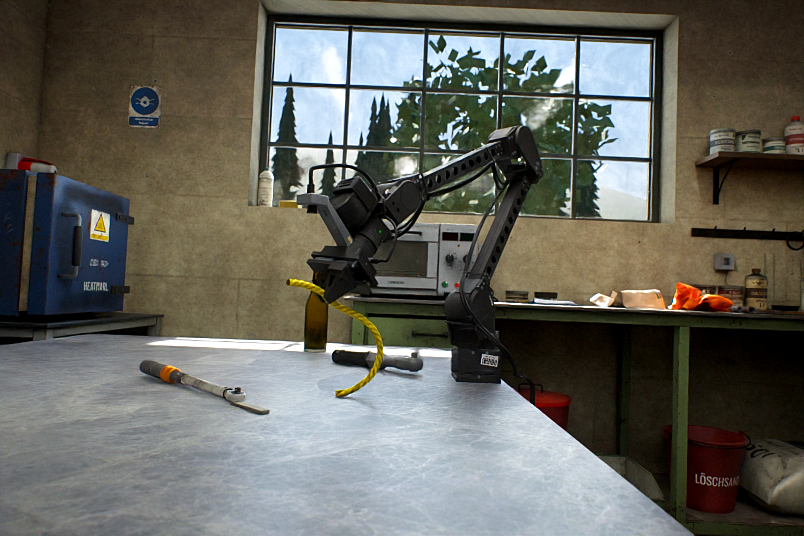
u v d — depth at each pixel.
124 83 2.562
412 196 0.948
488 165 1.123
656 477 2.374
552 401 1.988
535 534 0.395
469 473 0.526
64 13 2.576
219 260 2.527
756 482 2.041
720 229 2.534
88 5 2.578
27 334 1.682
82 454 0.534
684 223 2.542
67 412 0.701
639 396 2.506
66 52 2.568
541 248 2.534
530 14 2.633
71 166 2.544
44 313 1.691
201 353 1.370
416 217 0.992
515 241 2.535
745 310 2.054
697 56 2.576
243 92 2.562
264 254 2.529
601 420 2.501
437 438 0.650
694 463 2.002
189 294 2.520
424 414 0.777
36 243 1.699
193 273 2.524
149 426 0.649
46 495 0.429
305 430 0.661
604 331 2.519
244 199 2.540
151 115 2.554
